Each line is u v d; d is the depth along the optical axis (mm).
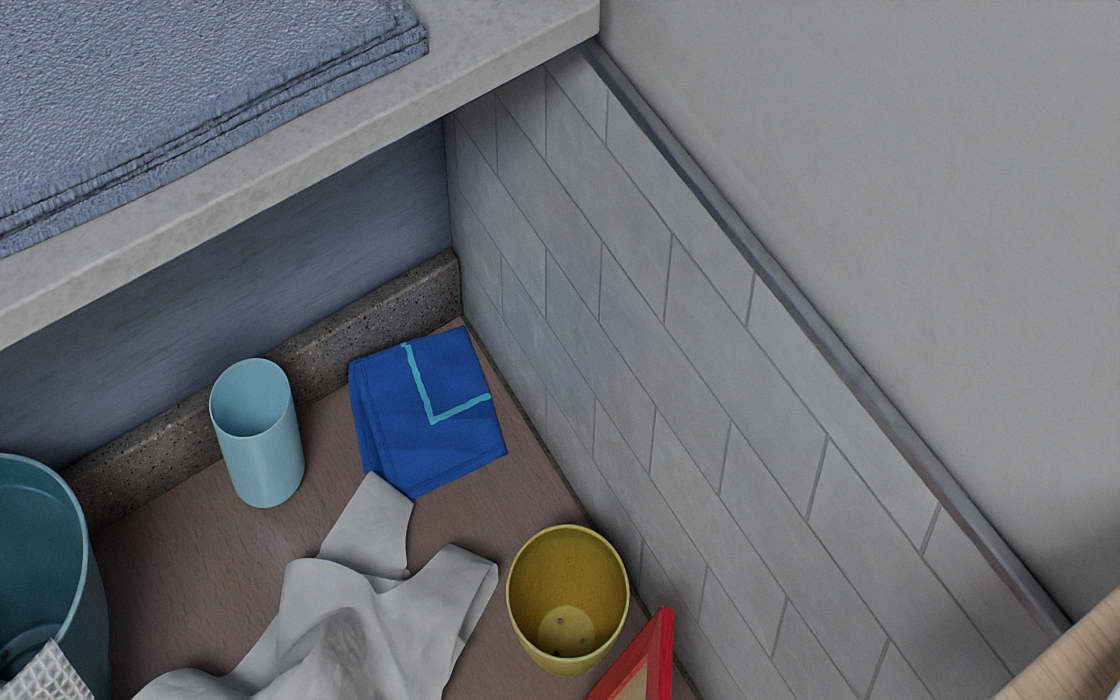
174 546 1076
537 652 945
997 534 586
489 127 977
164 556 1071
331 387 1158
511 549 1075
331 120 651
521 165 945
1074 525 539
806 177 627
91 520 1068
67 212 608
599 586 1021
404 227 1123
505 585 1056
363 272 1125
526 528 1086
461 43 683
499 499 1102
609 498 1032
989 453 574
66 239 606
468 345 1186
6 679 996
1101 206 463
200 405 1072
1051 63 460
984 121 501
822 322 654
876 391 630
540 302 1014
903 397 619
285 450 1046
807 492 727
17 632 1025
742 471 793
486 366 1180
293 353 1103
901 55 532
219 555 1071
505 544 1077
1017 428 550
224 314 1051
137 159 612
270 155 637
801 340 673
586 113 812
